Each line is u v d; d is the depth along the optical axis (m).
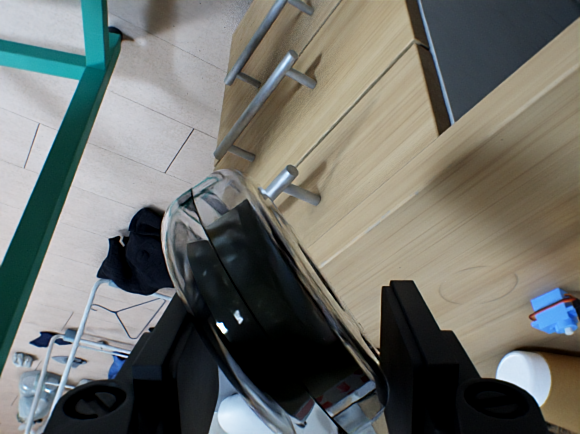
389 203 0.298
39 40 1.036
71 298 1.863
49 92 1.137
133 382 0.086
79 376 2.457
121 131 1.226
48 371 2.411
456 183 0.275
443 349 0.089
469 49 0.445
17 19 1.000
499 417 0.076
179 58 1.066
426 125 0.340
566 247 0.320
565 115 0.237
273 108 0.619
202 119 1.194
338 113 0.460
